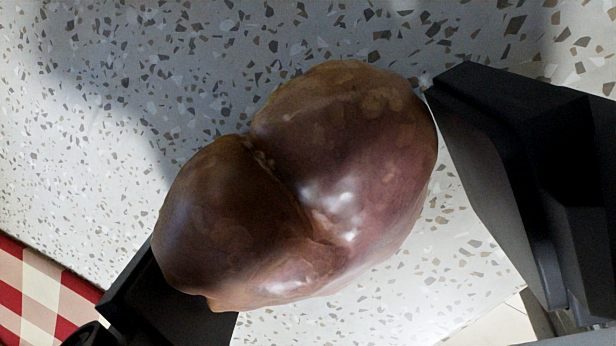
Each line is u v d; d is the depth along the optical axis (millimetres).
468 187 64
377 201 60
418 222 82
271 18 73
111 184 120
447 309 90
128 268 79
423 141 57
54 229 147
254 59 79
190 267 67
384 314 100
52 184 133
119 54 93
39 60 105
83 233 140
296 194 62
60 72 104
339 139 54
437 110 57
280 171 60
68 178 127
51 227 147
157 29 85
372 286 97
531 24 56
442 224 80
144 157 108
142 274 74
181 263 67
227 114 89
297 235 64
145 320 71
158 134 102
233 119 89
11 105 120
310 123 53
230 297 75
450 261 84
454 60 63
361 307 102
